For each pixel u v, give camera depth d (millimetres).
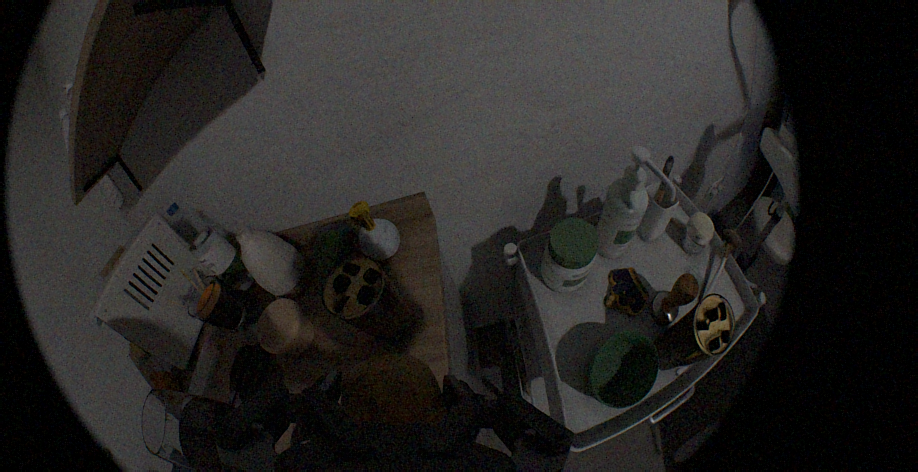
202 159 381
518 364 650
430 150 376
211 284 310
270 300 407
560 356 227
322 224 462
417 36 268
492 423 76
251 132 350
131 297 230
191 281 364
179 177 410
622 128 326
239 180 415
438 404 110
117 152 333
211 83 288
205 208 472
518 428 59
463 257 559
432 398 108
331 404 73
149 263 303
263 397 68
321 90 313
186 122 326
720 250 138
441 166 395
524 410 67
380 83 309
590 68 268
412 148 374
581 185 416
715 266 138
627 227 237
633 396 108
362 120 344
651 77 249
